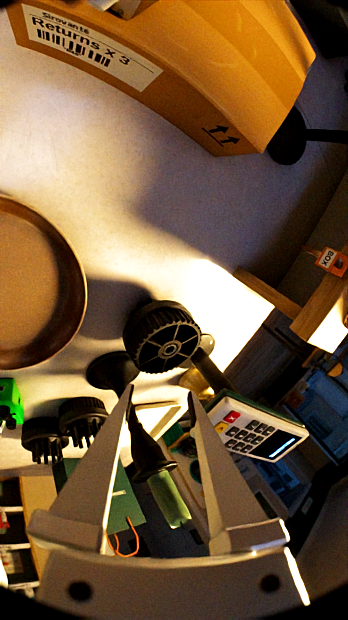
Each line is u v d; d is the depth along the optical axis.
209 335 0.386
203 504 1.633
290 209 0.318
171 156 0.198
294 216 0.332
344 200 0.335
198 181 0.226
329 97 0.219
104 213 0.202
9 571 0.403
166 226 0.241
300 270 0.387
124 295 0.265
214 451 0.097
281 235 0.342
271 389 3.862
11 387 0.232
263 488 2.145
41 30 0.060
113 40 0.073
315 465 2.959
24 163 0.141
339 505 1.740
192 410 0.134
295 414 3.835
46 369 0.268
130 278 0.257
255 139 0.145
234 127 0.136
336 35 0.114
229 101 0.119
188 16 0.068
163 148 0.189
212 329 0.389
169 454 2.151
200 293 0.325
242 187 0.256
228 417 0.230
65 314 0.230
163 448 2.184
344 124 0.265
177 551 1.951
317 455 3.026
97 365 0.298
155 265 0.263
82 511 0.052
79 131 0.147
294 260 0.401
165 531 2.271
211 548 0.051
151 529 2.463
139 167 0.191
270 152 0.235
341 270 0.179
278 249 0.357
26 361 0.219
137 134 0.171
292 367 3.690
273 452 0.251
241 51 0.094
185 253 0.273
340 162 0.315
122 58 0.093
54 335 0.233
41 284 0.203
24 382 0.260
